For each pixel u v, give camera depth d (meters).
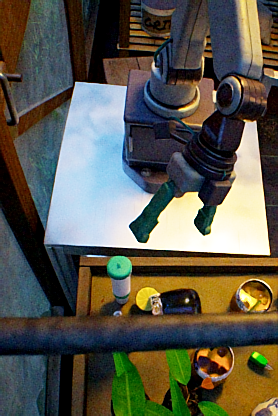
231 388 0.866
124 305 0.889
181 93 0.835
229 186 0.522
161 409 0.589
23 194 0.906
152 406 0.614
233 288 0.972
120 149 1.076
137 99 0.881
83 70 1.824
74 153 1.037
